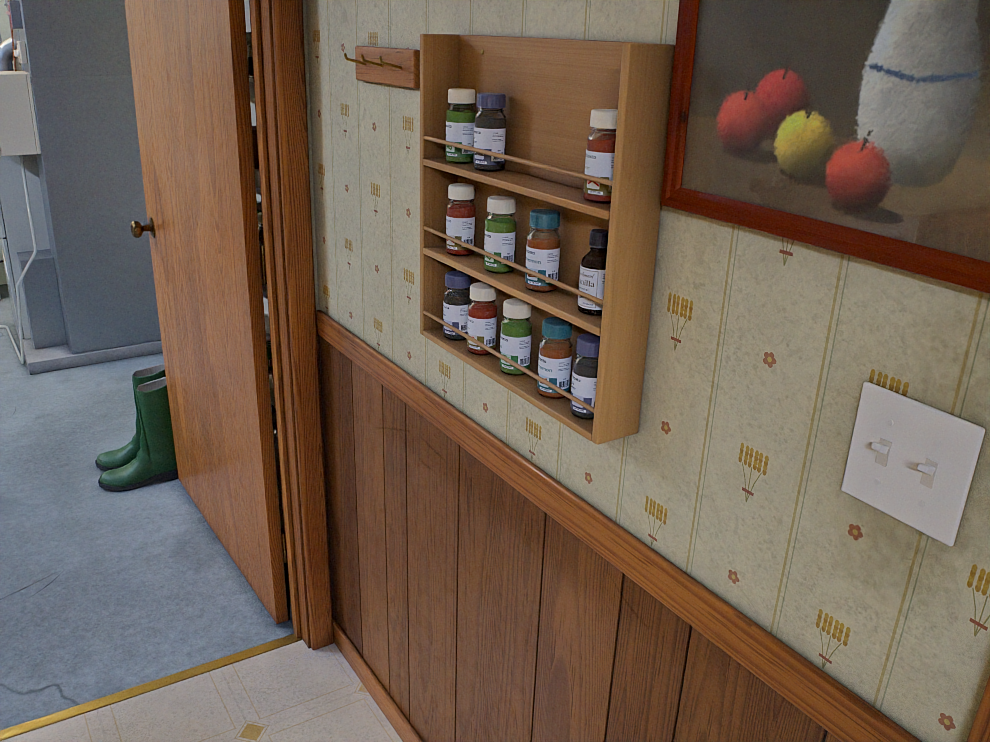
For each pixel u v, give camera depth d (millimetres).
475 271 1193
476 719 1621
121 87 3736
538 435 1256
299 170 1792
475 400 1398
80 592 2435
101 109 3722
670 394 998
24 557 2581
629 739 1196
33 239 3796
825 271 787
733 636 961
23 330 4160
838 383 796
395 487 1749
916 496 740
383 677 2027
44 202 3914
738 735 1000
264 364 2049
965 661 731
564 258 1112
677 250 946
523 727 1463
